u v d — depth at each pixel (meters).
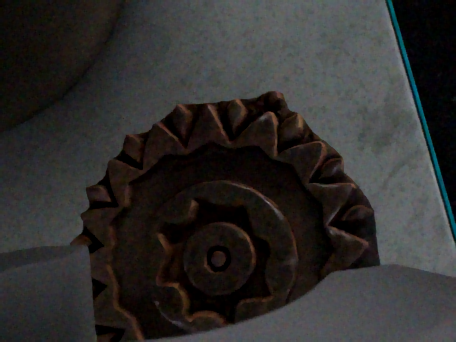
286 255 0.268
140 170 0.278
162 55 0.364
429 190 0.342
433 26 1.212
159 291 0.273
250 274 0.270
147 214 0.281
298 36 0.355
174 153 0.276
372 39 0.350
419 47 1.214
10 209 0.370
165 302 0.273
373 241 0.272
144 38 0.365
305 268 0.272
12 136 0.372
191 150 0.275
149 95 0.364
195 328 0.271
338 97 0.351
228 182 0.272
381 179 0.346
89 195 0.280
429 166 0.344
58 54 0.322
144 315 0.280
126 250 0.282
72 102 0.369
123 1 0.367
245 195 0.271
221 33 0.360
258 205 0.270
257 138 0.272
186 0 0.363
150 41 0.364
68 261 0.175
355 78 0.350
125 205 0.278
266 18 0.357
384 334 0.121
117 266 0.281
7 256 0.177
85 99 0.368
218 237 0.272
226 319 0.274
